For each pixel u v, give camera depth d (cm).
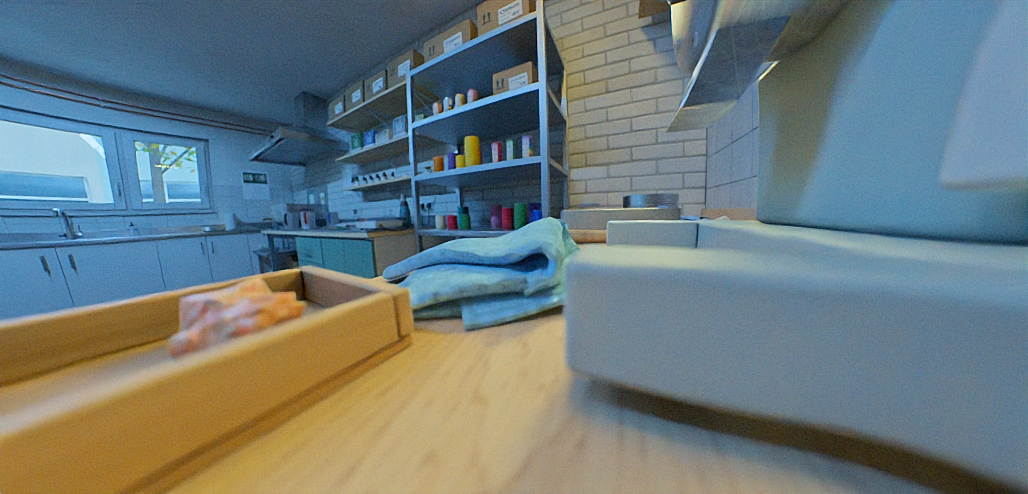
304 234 154.2
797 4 9.7
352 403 6.8
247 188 277.5
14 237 145.3
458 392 7.4
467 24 107.9
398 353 9.6
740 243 15.8
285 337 6.0
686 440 5.2
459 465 5.0
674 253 6.6
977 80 5.1
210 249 216.3
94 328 7.2
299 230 157.7
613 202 120.8
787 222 15.6
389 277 20.1
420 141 166.7
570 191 130.9
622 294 5.5
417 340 10.7
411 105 123.9
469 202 166.5
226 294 9.0
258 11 126.8
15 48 135.1
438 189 178.4
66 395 5.6
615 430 5.8
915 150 7.2
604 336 5.9
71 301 142.0
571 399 7.0
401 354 9.6
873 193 8.9
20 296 129.7
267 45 157.6
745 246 15.1
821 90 11.5
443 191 177.1
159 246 181.8
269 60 174.7
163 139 207.5
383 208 216.8
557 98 127.6
